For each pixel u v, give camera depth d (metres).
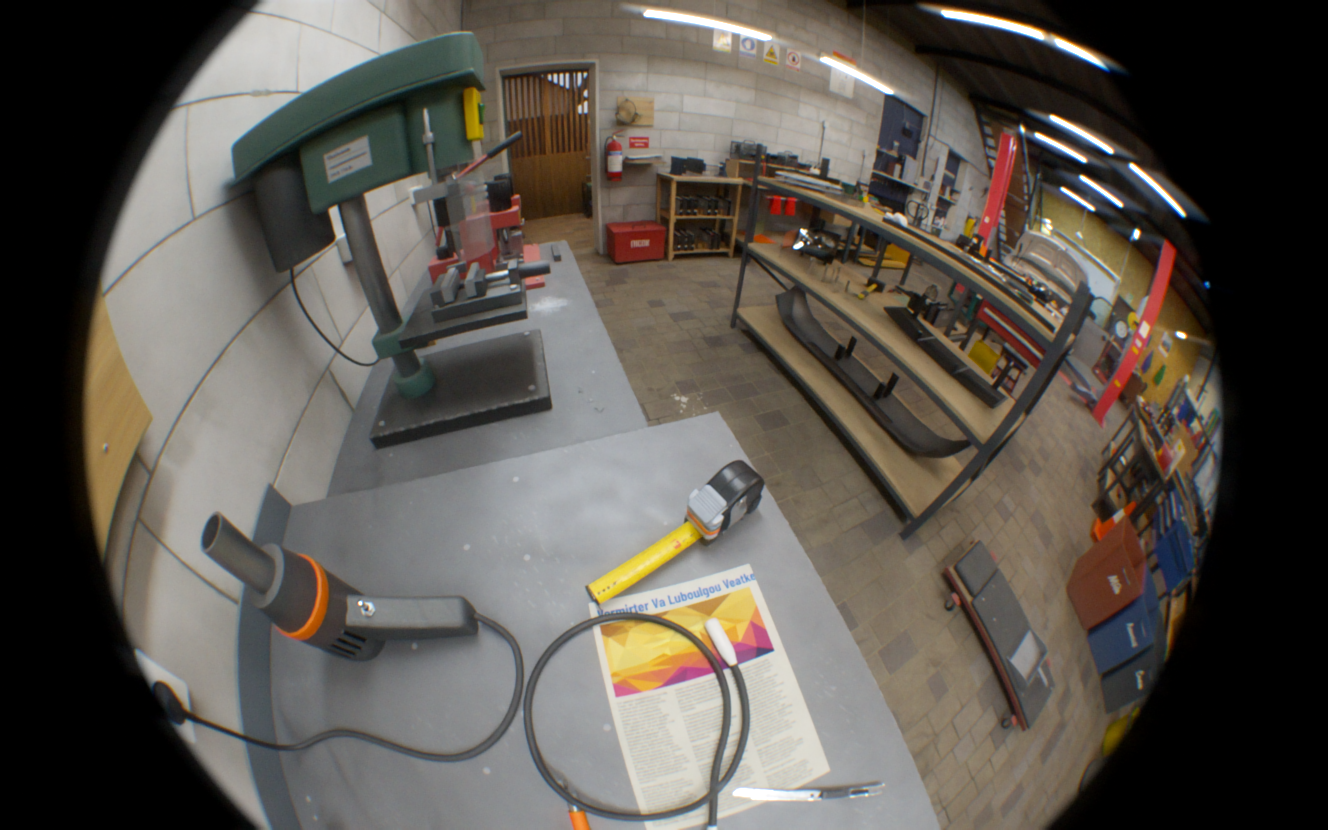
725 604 0.303
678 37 1.941
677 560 0.337
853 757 0.177
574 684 0.244
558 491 0.392
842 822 0.125
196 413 0.156
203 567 0.119
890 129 3.049
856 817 0.125
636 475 0.412
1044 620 0.747
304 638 0.145
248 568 0.112
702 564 0.334
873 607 1.027
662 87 2.321
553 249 1.163
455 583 0.301
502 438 0.550
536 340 0.698
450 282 0.448
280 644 0.186
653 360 2.060
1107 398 1.683
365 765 0.131
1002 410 0.924
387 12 0.324
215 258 0.163
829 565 1.170
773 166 2.937
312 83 0.224
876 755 0.172
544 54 1.803
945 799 0.354
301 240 0.287
